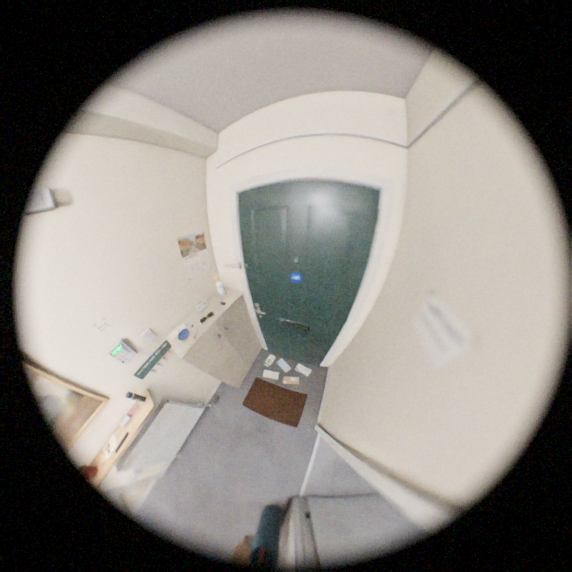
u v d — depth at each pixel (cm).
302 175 37.0
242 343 105.3
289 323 104.9
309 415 76.8
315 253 60.6
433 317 16.2
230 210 58.7
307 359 137.9
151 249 30.0
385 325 44.5
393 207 31.7
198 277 74.3
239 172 41.2
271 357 148.6
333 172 32.1
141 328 25.9
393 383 22.4
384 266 50.0
